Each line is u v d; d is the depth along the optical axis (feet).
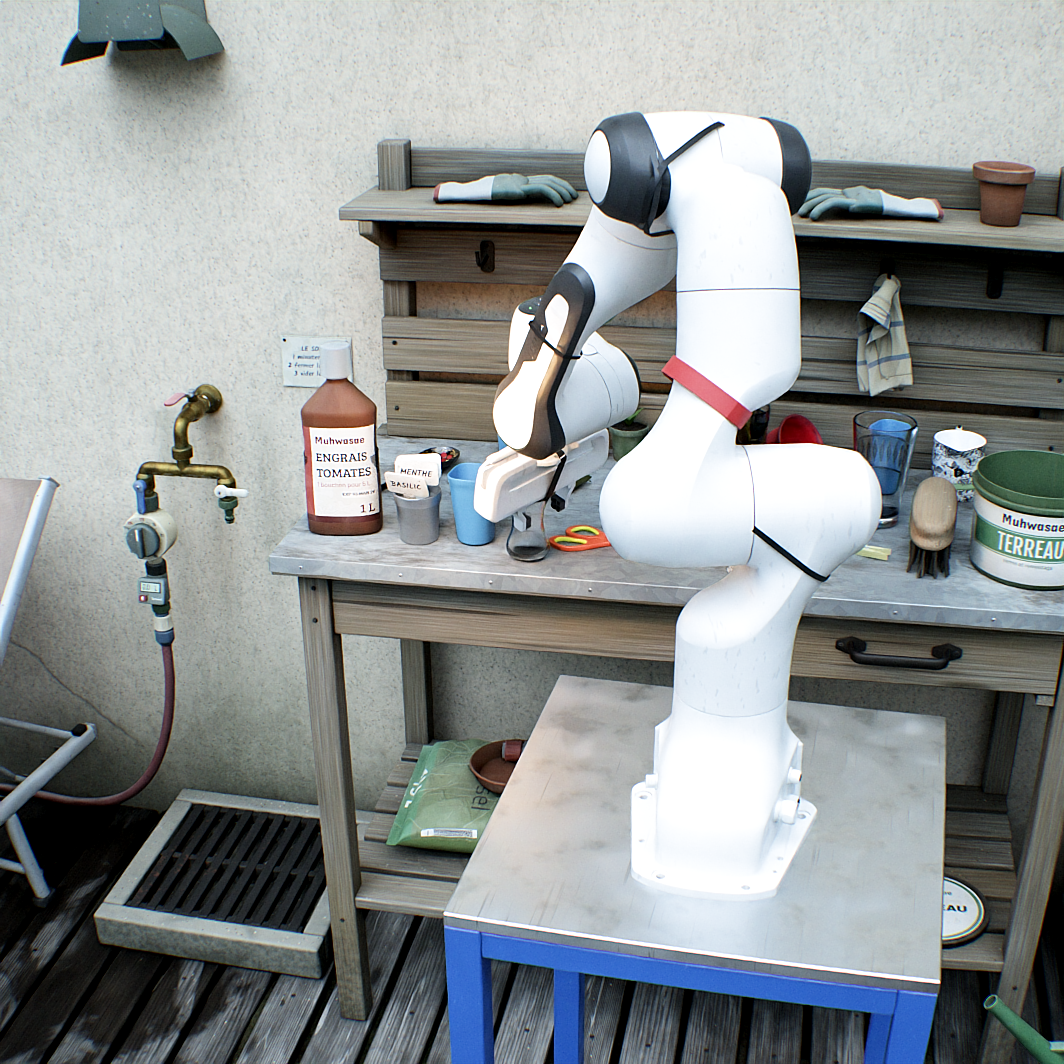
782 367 4.151
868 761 5.040
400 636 6.612
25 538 7.825
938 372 7.077
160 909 8.161
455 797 7.621
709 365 4.150
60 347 8.258
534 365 5.196
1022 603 5.917
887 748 5.114
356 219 6.900
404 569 6.309
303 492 8.345
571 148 7.246
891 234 6.450
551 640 6.472
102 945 8.178
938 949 4.104
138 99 7.549
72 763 9.538
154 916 8.083
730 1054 7.385
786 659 4.452
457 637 6.557
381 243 7.147
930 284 6.905
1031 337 7.186
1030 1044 6.125
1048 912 8.361
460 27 7.090
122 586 8.859
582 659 8.449
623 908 4.323
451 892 7.330
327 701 6.798
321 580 6.532
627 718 5.332
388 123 7.364
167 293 7.991
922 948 4.111
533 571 6.245
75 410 8.411
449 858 7.596
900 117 6.868
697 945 4.158
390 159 7.216
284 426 8.194
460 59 7.158
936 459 6.904
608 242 4.869
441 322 7.466
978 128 6.813
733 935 4.196
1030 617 5.849
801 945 4.145
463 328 7.457
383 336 7.557
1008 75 6.677
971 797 8.027
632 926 4.244
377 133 7.397
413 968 8.049
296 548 6.480
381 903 7.269
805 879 4.434
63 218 7.918
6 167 7.852
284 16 7.223
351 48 7.233
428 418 7.701
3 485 8.006
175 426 7.839
